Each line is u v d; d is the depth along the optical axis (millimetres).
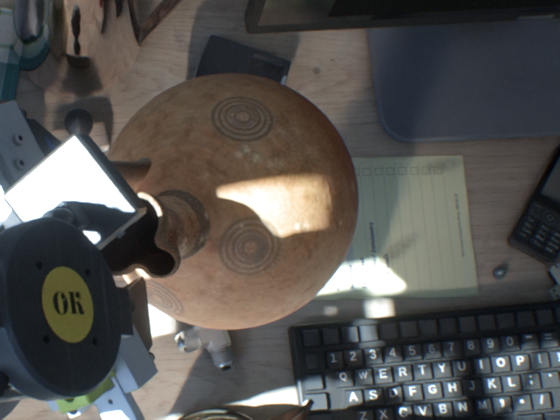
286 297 573
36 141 460
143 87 951
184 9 973
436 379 864
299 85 953
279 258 548
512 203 924
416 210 920
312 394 856
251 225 538
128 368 448
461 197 924
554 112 933
